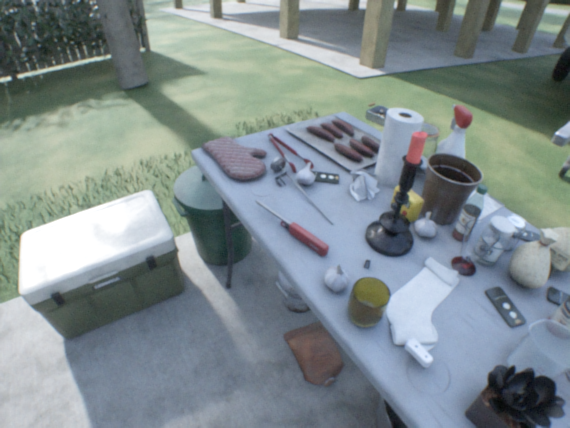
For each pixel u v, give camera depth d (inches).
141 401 46.92
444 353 23.99
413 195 34.95
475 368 22.86
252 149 45.80
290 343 54.29
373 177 40.78
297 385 49.94
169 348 54.32
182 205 58.33
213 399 47.89
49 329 55.46
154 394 47.95
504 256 31.93
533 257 26.37
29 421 43.08
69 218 56.17
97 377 49.32
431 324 25.97
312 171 42.98
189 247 73.05
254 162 43.13
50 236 52.67
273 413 46.47
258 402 47.75
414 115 36.84
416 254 32.28
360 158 45.02
